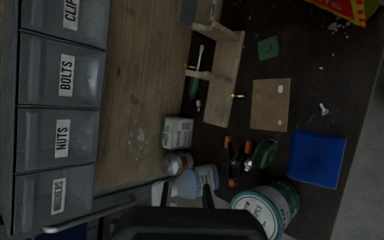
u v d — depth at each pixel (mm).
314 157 538
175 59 787
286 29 589
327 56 525
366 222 1140
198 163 805
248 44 666
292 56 580
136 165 760
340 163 500
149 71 714
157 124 791
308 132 554
